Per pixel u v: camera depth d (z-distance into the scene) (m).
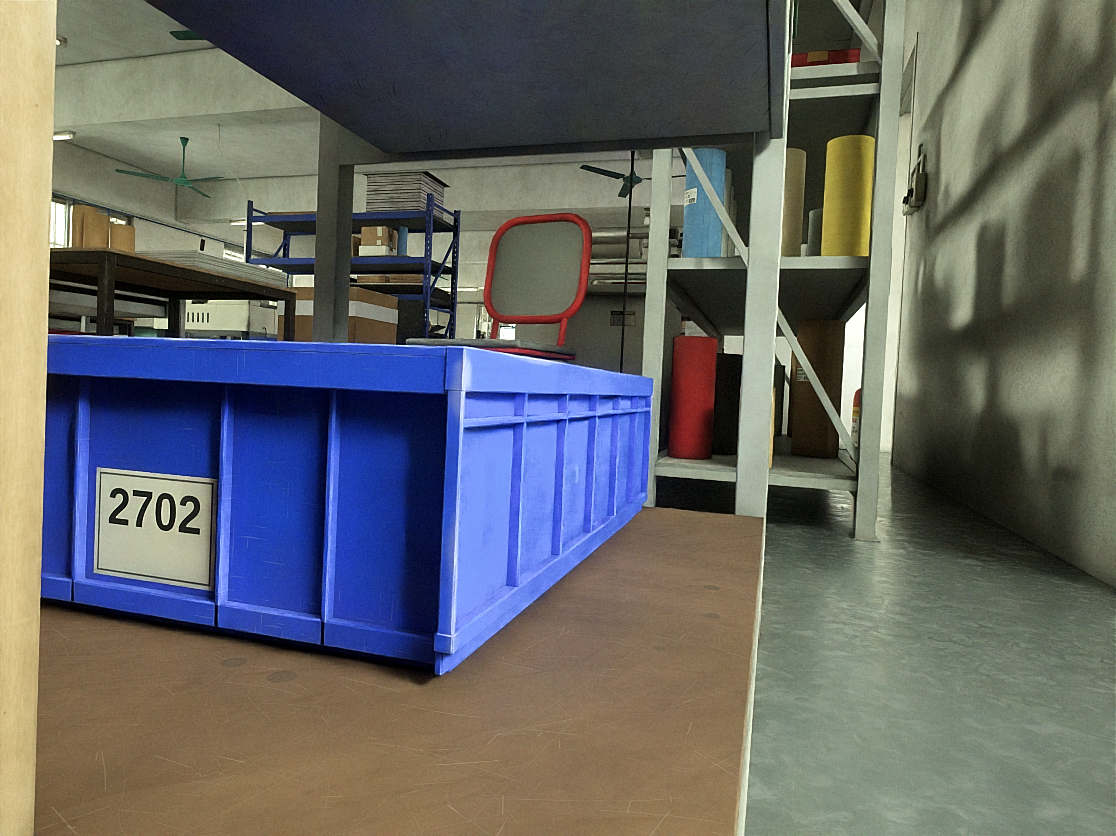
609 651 0.414
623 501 0.768
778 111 0.803
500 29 0.660
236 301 5.704
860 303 2.021
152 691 0.335
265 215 6.829
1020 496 1.781
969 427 2.279
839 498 2.296
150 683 0.343
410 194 6.458
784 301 2.269
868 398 1.605
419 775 0.274
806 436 2.171
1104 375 1.362
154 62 6.402
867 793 0.567
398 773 0.275
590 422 0.604
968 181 2.460
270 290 3.491
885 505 2.186
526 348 2.090
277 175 10.058
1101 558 1.333
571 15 0.629
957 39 2.745
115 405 0.428
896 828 0.522
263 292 3.444
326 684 0.351
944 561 1.433
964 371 2.376
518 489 0.430
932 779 0.593
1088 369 1.433
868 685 0.785
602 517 0.675
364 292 4.278
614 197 8.710
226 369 0.381
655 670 0.388
